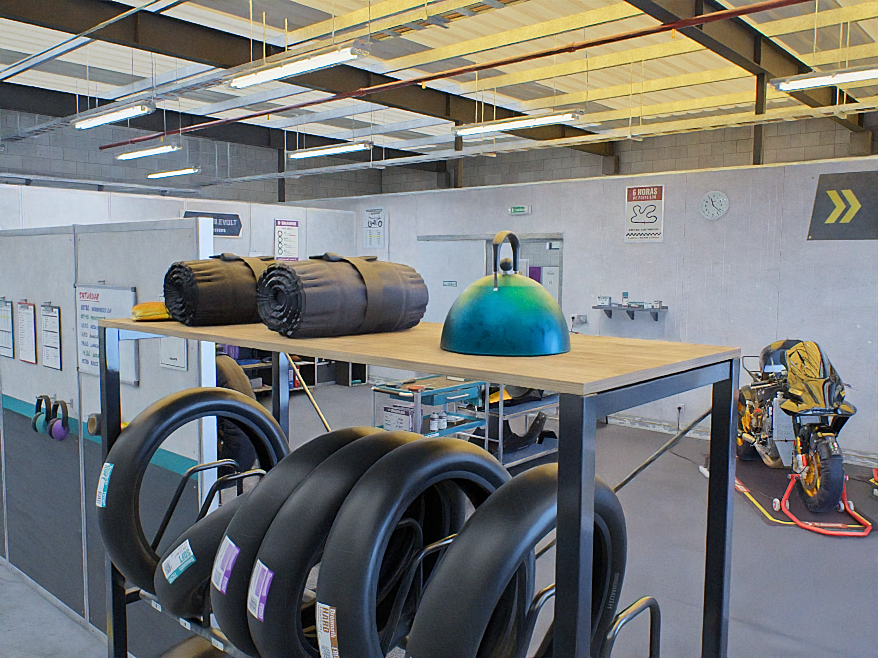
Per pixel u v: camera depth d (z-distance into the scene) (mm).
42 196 7876
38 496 3995
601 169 13188
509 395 6494
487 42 7676
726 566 1462
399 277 1681
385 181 16807
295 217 10378
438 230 10143
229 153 13908
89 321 3421
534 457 6640
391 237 10756
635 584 4253
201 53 7006
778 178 7194
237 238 9698
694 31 5971
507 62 6655
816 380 5432
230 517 1648
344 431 1671
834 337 6945
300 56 5234
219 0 6727
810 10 6847
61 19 6056
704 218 7697
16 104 9372
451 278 9943
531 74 8988
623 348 1411
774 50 7502
